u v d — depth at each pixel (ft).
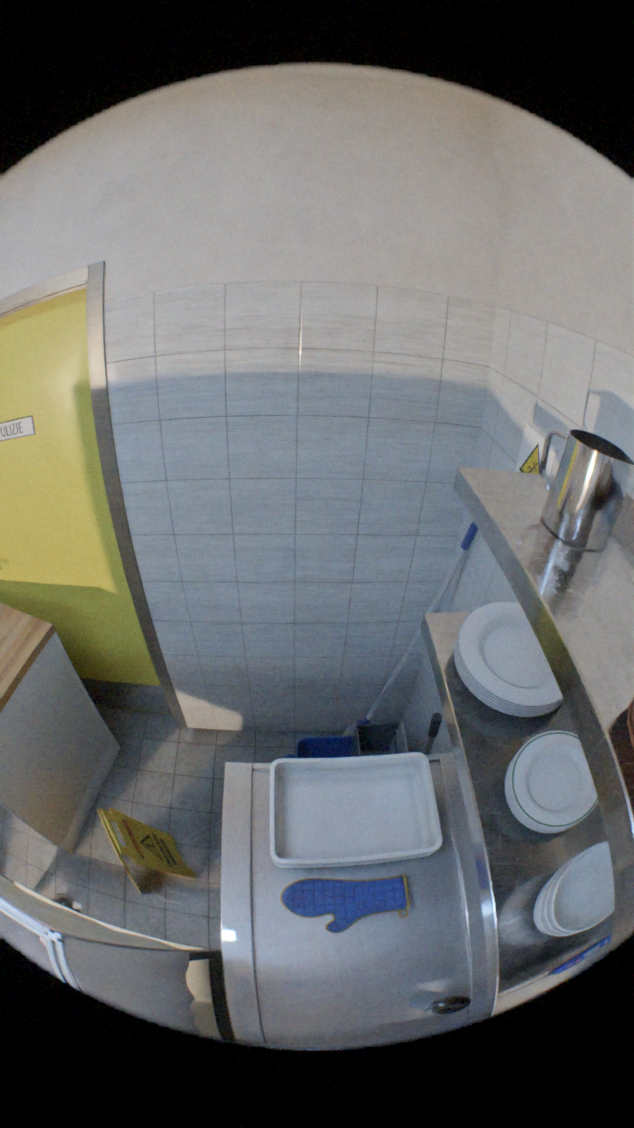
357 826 3.024
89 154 1.725
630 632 1.237
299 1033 1.039
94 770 5.523
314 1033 1.045
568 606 1.358
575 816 1.458
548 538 1.711
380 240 2.919
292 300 3.275
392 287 3.210
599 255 1.536
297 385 3.767
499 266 2.971
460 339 3.500
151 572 4.940
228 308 3.279
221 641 5.655
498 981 0.745
